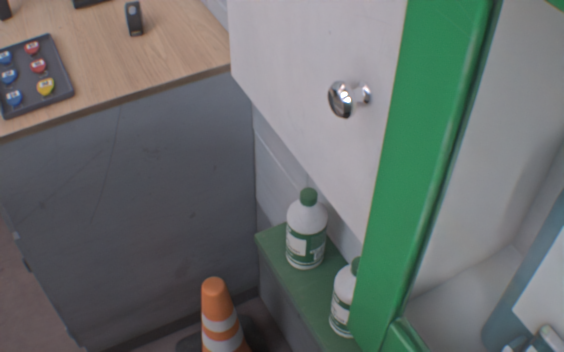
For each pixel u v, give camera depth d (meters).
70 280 1.289
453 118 0.267
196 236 1.420
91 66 1.093
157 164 1.187
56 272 1.246
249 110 1.218
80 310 1.383
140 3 1.160
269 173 1.267
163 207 1.286
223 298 1.301
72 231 1.188
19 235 1.115
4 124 0.962
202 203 1.346
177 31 1.189
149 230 1.314
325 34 0.493
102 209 1.191
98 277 1.334
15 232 1.160
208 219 1.398
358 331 0.480
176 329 1.688
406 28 0.273
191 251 1.451
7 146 0.962
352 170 0.538
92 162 1.092
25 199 1.063
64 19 1.235
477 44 0.236
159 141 1.147
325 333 0.912
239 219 1.463
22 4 1.298
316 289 0.975
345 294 0.822
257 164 1.328
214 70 1.096
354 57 0.462
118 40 1.163
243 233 1.513
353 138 0.514
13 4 1.300
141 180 1.194
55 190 1.089
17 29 1.208
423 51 0.268
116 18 1.232
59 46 1.150
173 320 1.635
